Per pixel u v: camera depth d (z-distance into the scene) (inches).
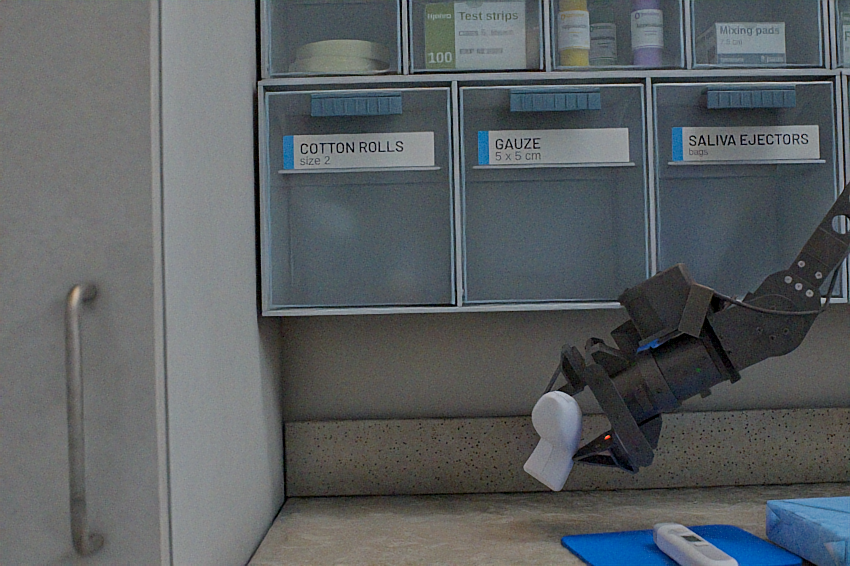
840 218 40.80
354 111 40.03
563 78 40.91
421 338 48.33
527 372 48.29
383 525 41.66
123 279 25.57
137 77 25.60
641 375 37.48
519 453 47.48
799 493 45.39
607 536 38.29
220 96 34.27
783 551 35.32
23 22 25.63
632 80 41.51
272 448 44.46
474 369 48.31
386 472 47.52
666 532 35.22
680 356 37.05
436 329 48.33
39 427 25.56
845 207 35.54
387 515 43.47
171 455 26.42
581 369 38.20
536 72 41.91
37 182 25.60
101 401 25.55
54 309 25.57
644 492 46.75
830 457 47.38
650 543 37.07
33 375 25.57
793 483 47.42
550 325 48.30
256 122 42.03
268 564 36.07
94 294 25.44
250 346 39.37
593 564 34.55
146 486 25.53
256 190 41.70
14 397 25.57
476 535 39.65
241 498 36.49
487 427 47.50
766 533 36.80
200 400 30.13
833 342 48.20
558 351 48.29
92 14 25.62
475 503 45.44
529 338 48.30
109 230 25.58
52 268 25.58
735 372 36.99
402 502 46.00
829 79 41.45
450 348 48.32
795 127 40.84
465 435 47.50
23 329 25.58
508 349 48.30
